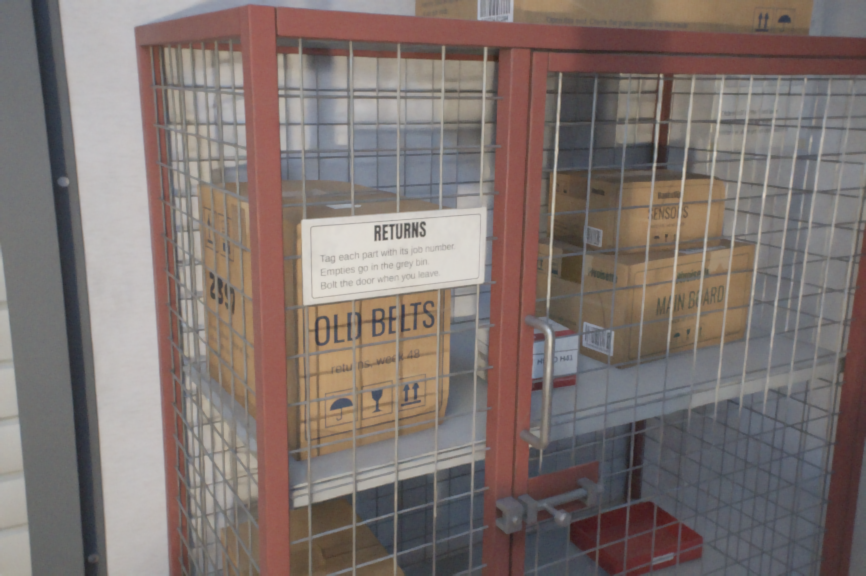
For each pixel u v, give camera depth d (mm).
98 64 1098
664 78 970
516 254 900
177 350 1196
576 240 1302
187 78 1157
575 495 1002
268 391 784
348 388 920
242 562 1158
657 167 1604
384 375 942
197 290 1226
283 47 1181
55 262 1060
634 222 1242
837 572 1360
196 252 1214
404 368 956
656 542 1593
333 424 919
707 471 1928
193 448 1128
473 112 1403
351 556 1173
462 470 1558
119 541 1250
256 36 708
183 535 1263
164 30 959
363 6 1264
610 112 1555
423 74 1340
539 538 1601
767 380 1185
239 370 1043
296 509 1392
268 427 792
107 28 1095
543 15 981
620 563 1464
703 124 1685
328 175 1293
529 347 938
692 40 963
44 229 1046
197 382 1136
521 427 957
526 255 907
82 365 1162
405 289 844
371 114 1308
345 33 748
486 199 1455
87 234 1134
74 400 1167
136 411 1220
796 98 1805
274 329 773
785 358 1286
